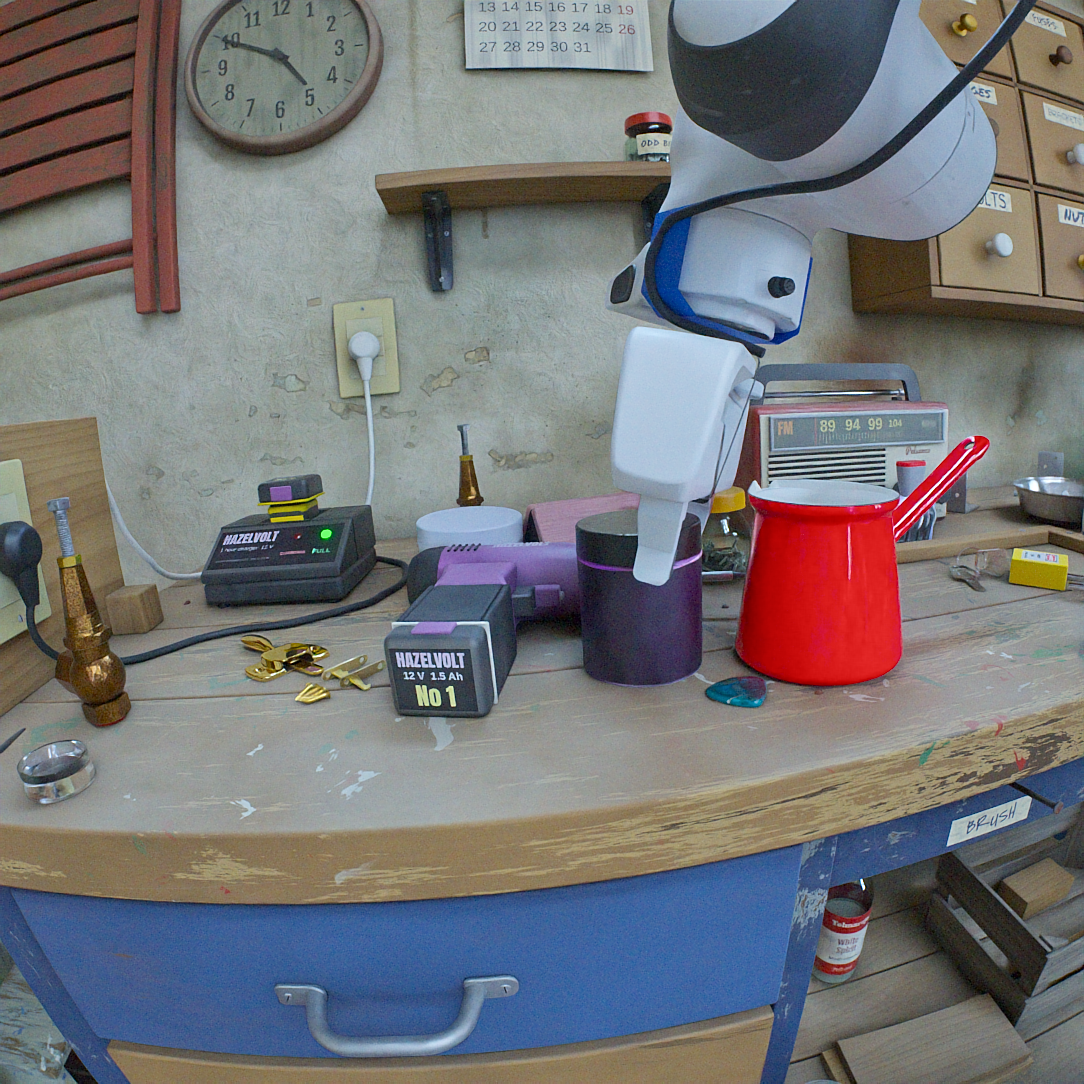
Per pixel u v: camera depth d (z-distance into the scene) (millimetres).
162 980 274
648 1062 320
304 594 546
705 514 409
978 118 220
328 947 277
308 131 665
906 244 669
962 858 828
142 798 260
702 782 262
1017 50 581
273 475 786
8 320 694
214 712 350
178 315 728
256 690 380
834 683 329
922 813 330
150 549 787
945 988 722
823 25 165
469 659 323
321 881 247
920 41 180
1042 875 826
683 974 304
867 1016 712
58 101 608
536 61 695
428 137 716
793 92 185
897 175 226
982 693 300
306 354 759
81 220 681
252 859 242
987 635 370
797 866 294
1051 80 593
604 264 774
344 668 401
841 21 163
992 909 695
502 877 255
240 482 783
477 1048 303
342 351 757
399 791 271
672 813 256
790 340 819
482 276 762
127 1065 290
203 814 250
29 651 374
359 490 803
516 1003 296
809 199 283
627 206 761
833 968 773
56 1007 293
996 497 799
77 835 232
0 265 675
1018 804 341
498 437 807
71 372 723
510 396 798
